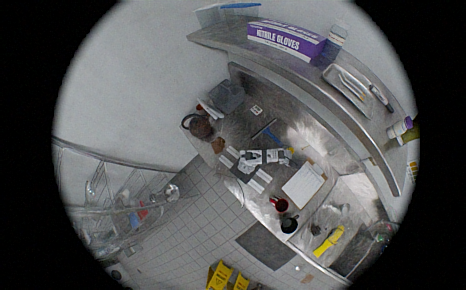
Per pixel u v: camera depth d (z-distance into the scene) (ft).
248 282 2.955
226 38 1.013
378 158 0.440
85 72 0.514
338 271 1.140
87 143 1.103
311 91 0.703
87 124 0.975
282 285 2.704
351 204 1.727
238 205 4.753
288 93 1.992
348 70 0.680
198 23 1.369
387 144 0.404
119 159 2.080
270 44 0.846
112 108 1.332
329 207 1.858
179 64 1.851
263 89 2.340
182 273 3.445
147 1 0.476
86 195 1.063
